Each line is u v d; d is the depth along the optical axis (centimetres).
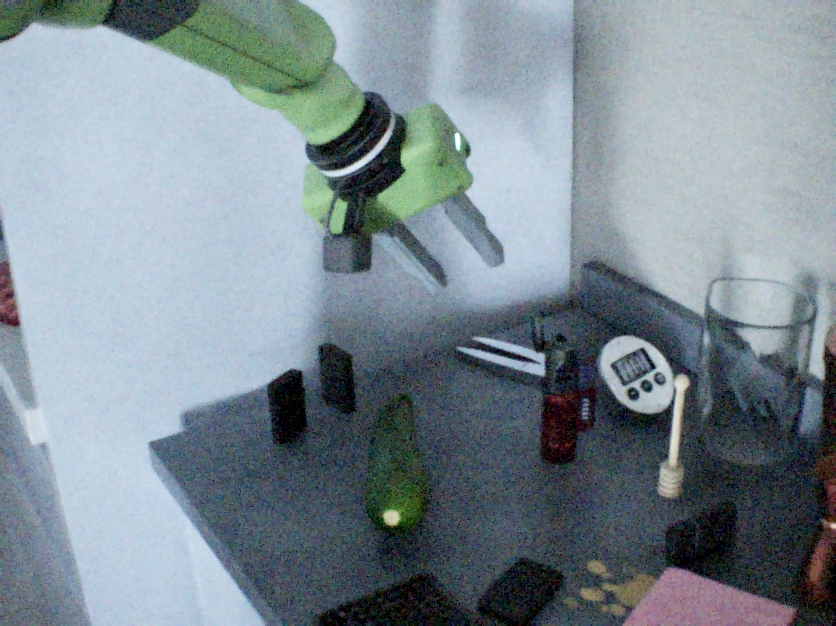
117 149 95.7
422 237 115.8
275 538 89.2
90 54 91.3
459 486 94.9
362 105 72.9
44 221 94.5
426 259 84.3
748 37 95.5
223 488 95.6
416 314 119.0
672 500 91.6
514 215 121.0
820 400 96.2
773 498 91.0
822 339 97.2
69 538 107.6
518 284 124.8
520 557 83.9
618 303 118.5
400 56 106.8
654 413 101.1
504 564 85.2
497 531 89.0
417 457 91.8
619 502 91.8
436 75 109.6
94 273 98.7
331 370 105.2
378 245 113.4
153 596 114.6
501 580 81.5
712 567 83.5
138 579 112.8
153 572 113.5
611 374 101.1
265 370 111.8
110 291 100.1
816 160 92.6
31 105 90.2
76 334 99.8
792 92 92.9
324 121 71.7
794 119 93.5
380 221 78.1
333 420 105.1
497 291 123.6
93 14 51.8
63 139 92.8
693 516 82.8
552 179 121.9
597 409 105.1
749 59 96.2
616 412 101.6
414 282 117.3
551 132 119.5
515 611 78.5
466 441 101.1
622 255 119.4
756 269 102.4
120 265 99.7
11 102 89.2
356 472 97.3
